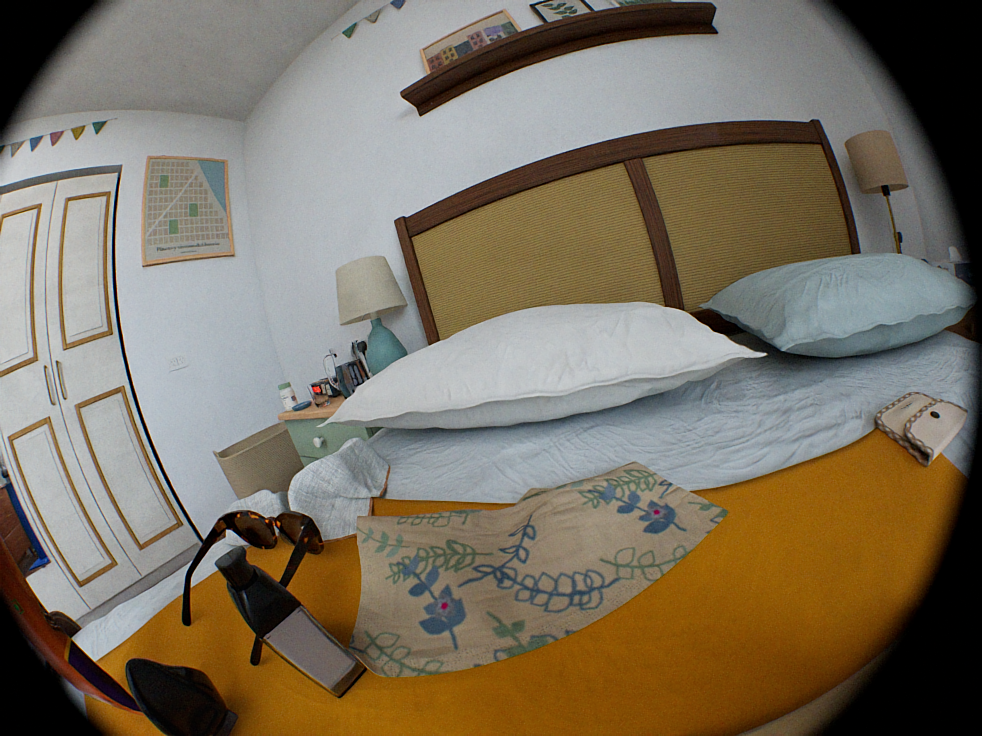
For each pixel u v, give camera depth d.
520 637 0.114
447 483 0.321
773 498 0.117
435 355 0.439
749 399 0.251
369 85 0.801
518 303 0.786
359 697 0.083
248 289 1.348
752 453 0.175
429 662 0.107
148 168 0.687
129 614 0.086
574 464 0.282
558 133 0.632
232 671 0.080
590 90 0.543
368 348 0.884
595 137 0.594
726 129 0.378
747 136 0.353
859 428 0.094
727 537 0.117
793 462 0.134
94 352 0.568
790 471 0.124
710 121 0.422
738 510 0.129
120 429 0.651
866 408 0.099
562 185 0.642
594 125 0.582
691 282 0.569
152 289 0.840
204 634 0.104
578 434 0.342
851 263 0.142
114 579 0.373
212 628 0.114
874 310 0.100
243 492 0.945
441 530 0.206
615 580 0.131
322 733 0.054
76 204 0.359
